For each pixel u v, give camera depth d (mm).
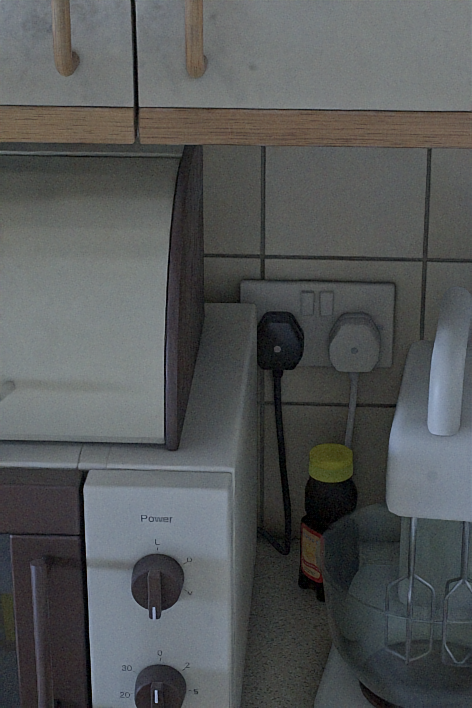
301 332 1700
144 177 1447
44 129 1326
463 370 1406
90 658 1409
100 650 1401
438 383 1396
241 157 1655
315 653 1628
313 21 1283
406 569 1628
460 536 1608
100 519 1354
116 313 1381
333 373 1737
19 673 1415
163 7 1286
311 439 1767
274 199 1669
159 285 1385
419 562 1623
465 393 1469
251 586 1682
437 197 1658
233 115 1313
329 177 1657
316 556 1694
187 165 1455
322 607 1699
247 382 1527
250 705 1555
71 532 1360
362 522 1801
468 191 1654
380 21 1280
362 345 1683
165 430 1399
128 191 1433
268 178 1661
